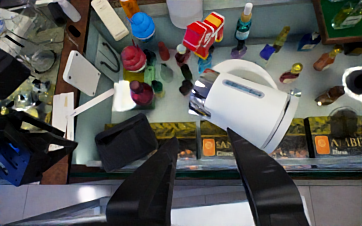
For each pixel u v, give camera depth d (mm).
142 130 499
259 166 109
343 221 1134
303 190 1199
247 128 388
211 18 478
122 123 514
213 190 1134
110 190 1342
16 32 607
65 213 911
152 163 140
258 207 92
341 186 1180
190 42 447
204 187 1159
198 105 429
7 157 268
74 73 471
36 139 272
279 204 90
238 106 387
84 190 1364
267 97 380
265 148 397
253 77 491
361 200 1150
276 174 100
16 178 233
